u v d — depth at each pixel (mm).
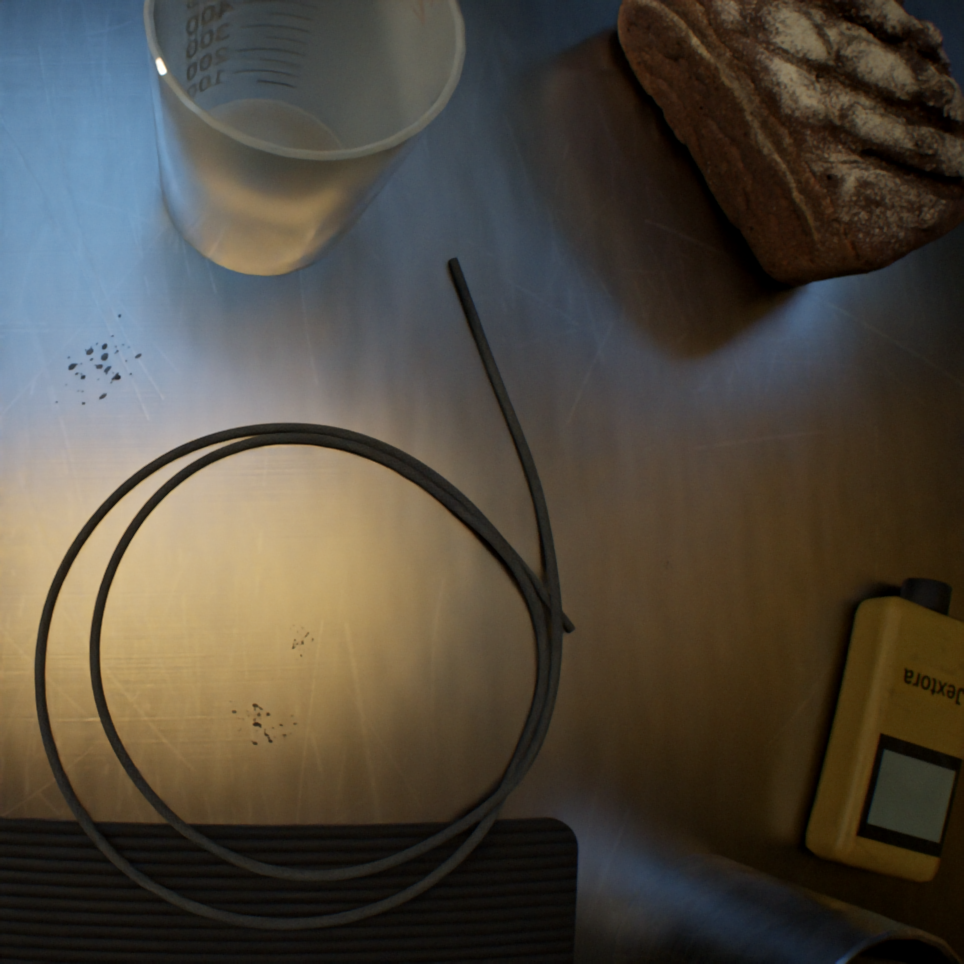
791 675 336
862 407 358
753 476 352
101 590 341
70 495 352
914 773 299
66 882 320
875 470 353
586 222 374
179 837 324
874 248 296
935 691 306
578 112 385
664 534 348
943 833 294
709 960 260
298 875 317
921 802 297
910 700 306
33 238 372
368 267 370
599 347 363
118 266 370
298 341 363
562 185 377
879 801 298
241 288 368
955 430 356
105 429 357
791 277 349
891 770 300
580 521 349
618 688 336
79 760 333
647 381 360
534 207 375
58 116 383
